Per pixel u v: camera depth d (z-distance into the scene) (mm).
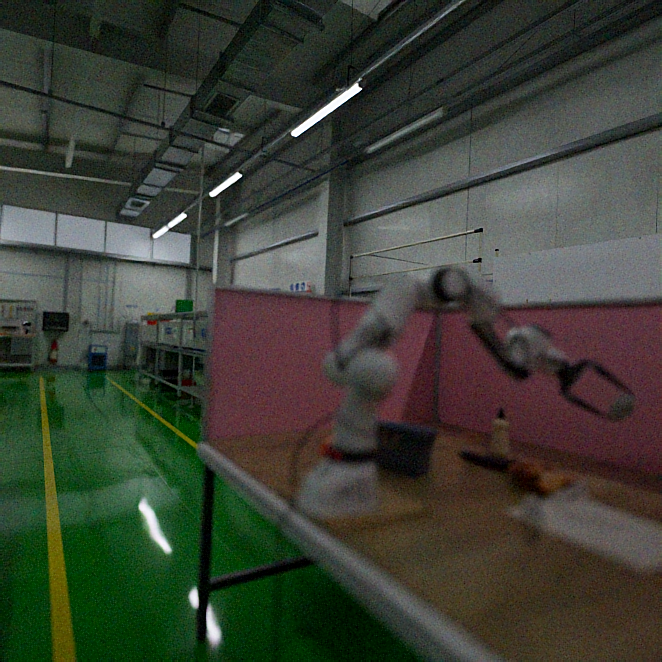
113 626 1796
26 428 5102
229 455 1551
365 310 2186
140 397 7774
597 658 617
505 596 759
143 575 2177
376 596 783
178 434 5147
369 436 1118
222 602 1989
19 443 4455
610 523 1098
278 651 1697
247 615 1905
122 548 2433
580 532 1036
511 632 665
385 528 1010
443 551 912
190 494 3281
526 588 787
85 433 4993
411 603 732
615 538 1012
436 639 660
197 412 6593
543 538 996
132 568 2236
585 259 3271
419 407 2388
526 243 5384
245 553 2440
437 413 2434
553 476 1311
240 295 1842
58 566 2222
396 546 925
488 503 1199
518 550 932
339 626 1860
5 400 6863
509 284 3790
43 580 2096
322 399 2062
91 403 6946
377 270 7736
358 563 854
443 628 672
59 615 1848
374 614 1952
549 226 5150
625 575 849
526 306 1992
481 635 655
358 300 2140
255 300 1878
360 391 1076
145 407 6809
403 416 2329
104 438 4809
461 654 619
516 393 2037
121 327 12774
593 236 4734
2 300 11227
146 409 6645
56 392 7905
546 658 613
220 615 1897
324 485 1065
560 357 1412
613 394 1690
